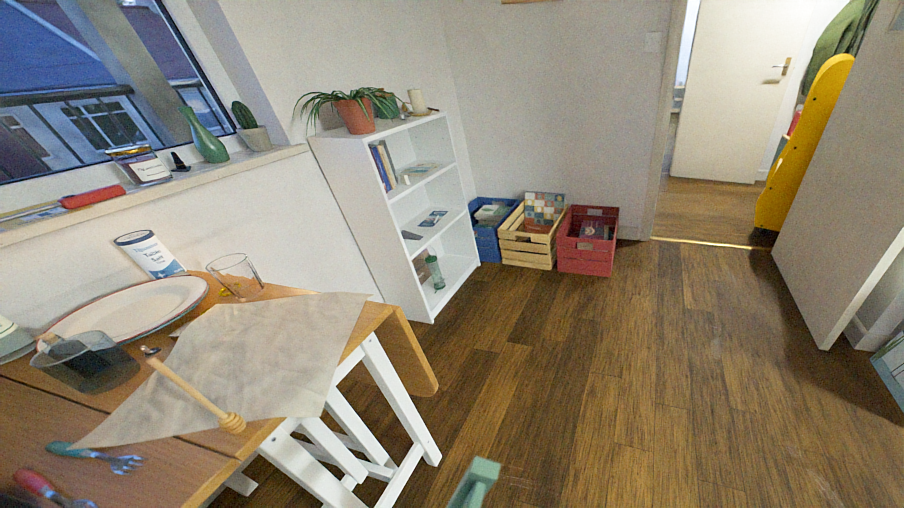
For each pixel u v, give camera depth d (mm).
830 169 1626
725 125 3063
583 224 2280
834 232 1523
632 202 2278
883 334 1463
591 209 2393
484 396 1387
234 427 504
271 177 1154
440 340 1661
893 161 1216
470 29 1906
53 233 738
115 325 714
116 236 828
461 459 1178
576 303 1862
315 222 1332
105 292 822
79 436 519
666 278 2029
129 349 671
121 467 475
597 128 2048
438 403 1367
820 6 2524
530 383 1433
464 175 2380
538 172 2329
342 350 649
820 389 1363
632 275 2066
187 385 448
